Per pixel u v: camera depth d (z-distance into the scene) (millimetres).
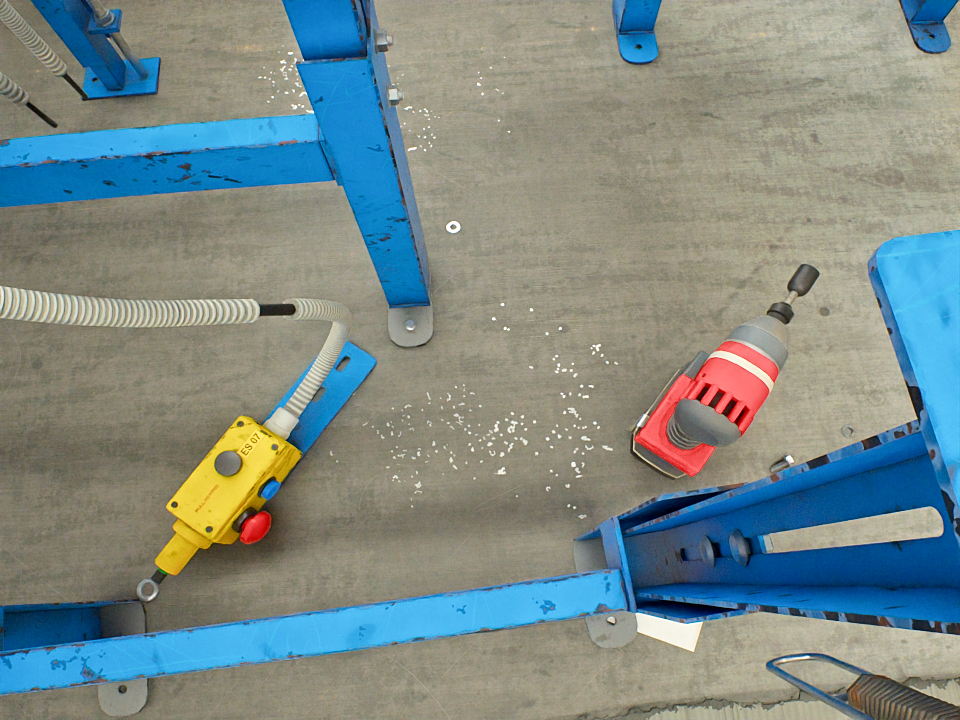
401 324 864
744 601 280
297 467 818
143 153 543
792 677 259
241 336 867
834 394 839
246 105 969
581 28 1004
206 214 918
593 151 941
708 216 911
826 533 790
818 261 891
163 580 781
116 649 471
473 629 474
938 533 789
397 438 827
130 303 472
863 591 241
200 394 845
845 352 854
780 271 887
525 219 911
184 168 564
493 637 761
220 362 857
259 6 1022
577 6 1016
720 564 423
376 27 500
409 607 479
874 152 939
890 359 851
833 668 747
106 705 737
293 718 737
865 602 208
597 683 746
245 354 860
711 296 877
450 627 475
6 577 782
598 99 966
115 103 973
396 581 779
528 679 748
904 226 905
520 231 906
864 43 995
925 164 933
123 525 799
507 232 906
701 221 909
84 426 834
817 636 757
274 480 767
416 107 965
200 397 844
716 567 432
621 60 986
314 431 825
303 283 887
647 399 839
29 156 543
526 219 911
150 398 844
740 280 884
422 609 478
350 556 787
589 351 857
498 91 972
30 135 959
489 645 758
